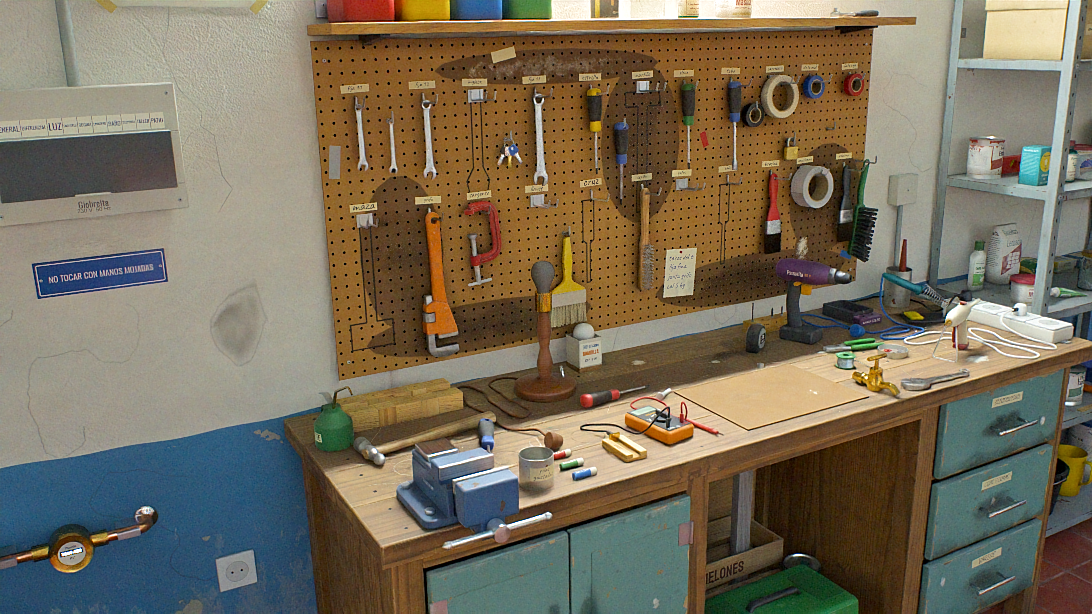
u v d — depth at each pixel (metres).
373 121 2.028
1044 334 2.502
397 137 2.063
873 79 2.751
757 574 2.783
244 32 1.880
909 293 2.847
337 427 1.923
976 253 2.978
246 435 2.080
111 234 1.848
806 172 2.612
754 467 2.026
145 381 1.946
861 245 2.779
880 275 2.965
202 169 1.903
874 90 2.764
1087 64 2.571
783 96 2.569
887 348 2.469
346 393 2.173
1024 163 2.771
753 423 2.019
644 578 1.915
